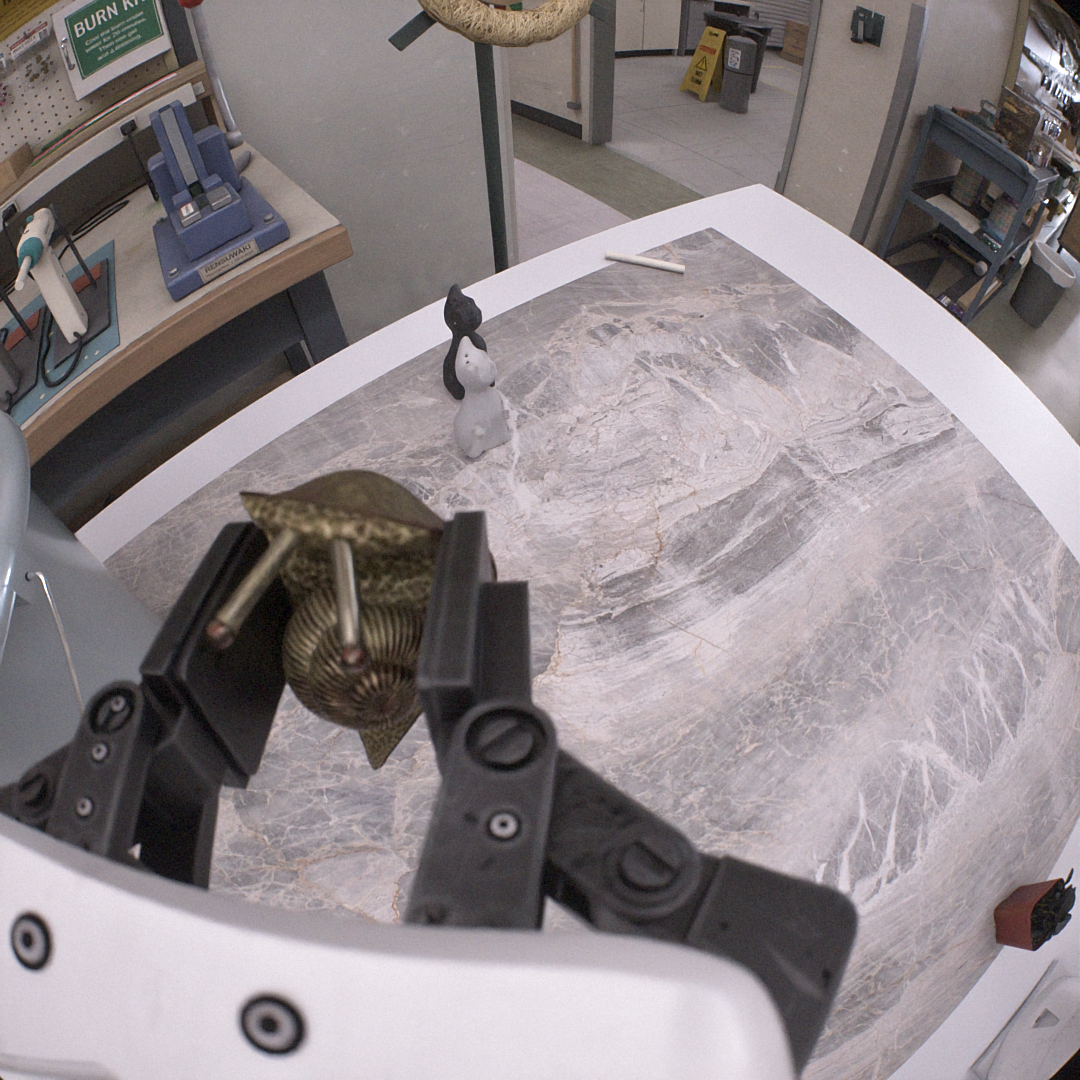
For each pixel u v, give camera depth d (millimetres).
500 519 469
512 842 50
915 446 495
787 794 351
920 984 251
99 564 297
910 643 397
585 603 431
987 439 501
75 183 681
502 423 482
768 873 51
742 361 550
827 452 492
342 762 377
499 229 1067
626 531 459
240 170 647
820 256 660
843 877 314
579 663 409
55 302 423
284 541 80
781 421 511
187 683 68
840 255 665
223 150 490
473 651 70
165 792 66
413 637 102
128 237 605
